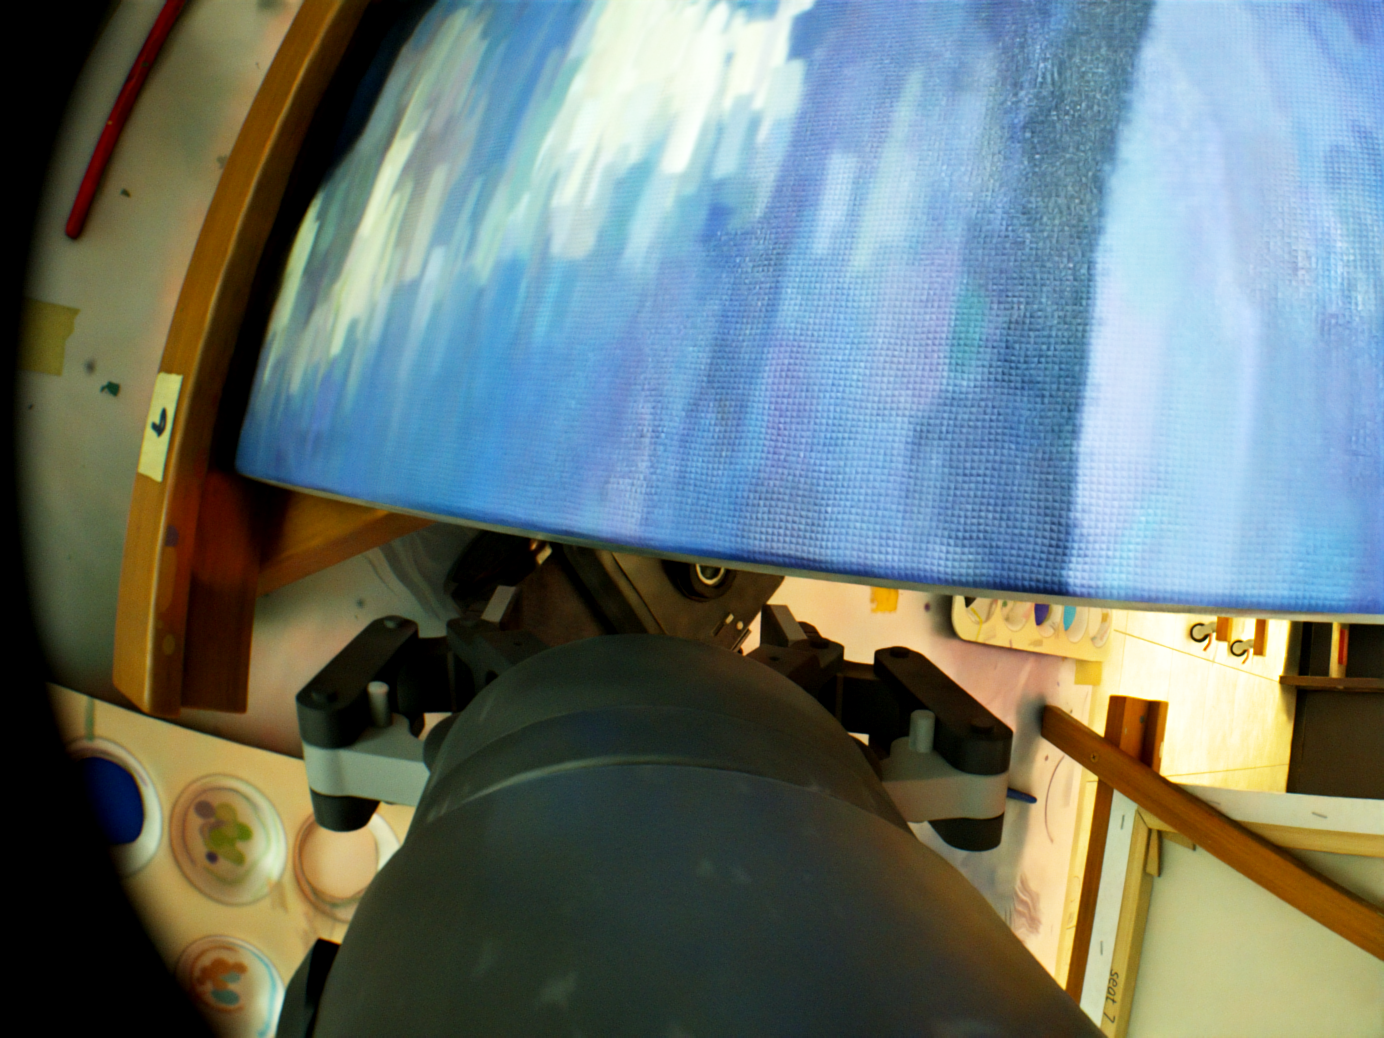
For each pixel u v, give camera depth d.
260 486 0.153
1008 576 0.107
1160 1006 0.501
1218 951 0.491
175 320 0.131
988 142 0.123
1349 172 0.113
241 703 0.141
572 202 0.134
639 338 0.124
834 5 0.135
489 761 0.080
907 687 0.188
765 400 0.118
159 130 0.156
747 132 0.131
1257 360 0.108
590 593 0.261
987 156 0.122
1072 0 0.128
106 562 0.145
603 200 0.133
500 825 0.060
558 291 0.129
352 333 0.138
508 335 0.129
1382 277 0.109
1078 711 0.678
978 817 0.163
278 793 0.178
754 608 0.316
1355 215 0.111
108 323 0.147
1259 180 0.115
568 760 0.077
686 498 0.116
